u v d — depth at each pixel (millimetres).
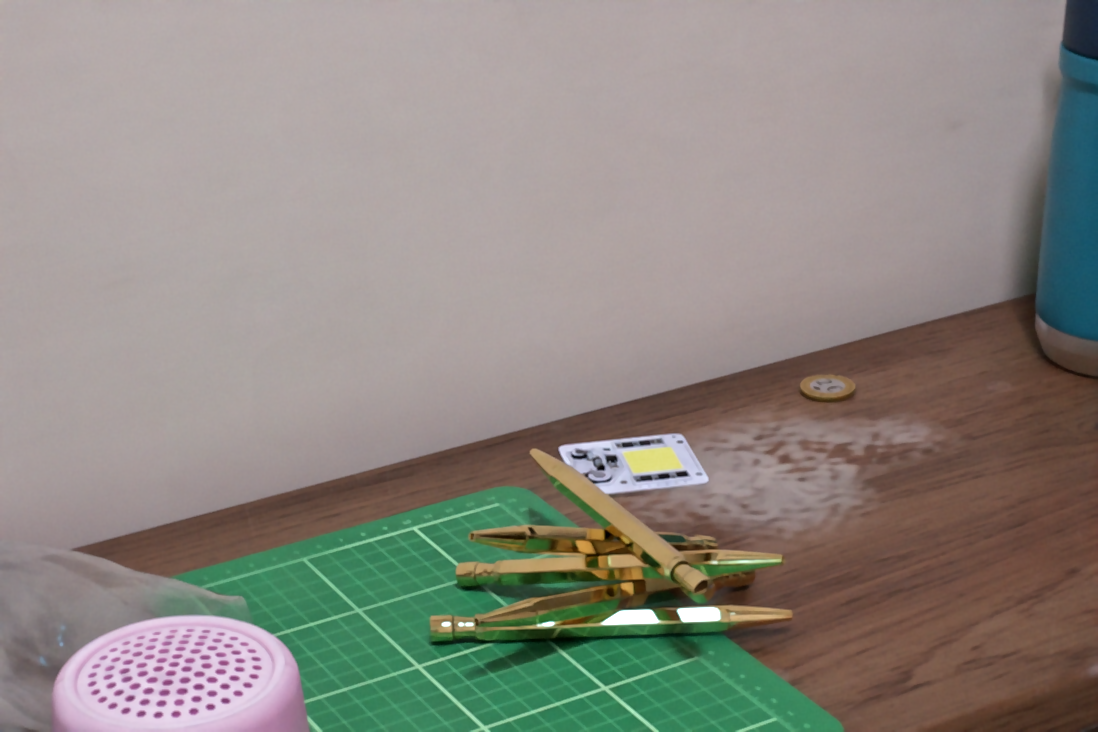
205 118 950
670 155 1074
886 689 855
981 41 1147
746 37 1074
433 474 1027
